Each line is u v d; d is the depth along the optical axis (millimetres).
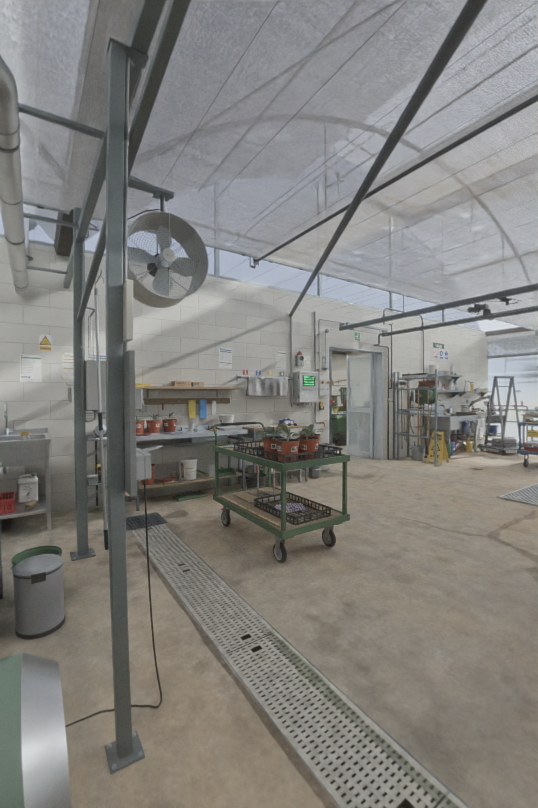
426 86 1407
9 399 3718
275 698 1493
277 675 1623
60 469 3993
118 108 1186
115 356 1198
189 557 2852
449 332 8419
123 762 1200
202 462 4958
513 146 2037
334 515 2968
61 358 3986
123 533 1219
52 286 3923
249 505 3252
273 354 5599
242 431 4753
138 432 4268
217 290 5050
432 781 1137
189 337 4829
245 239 3303
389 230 3153
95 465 4177
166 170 2288
